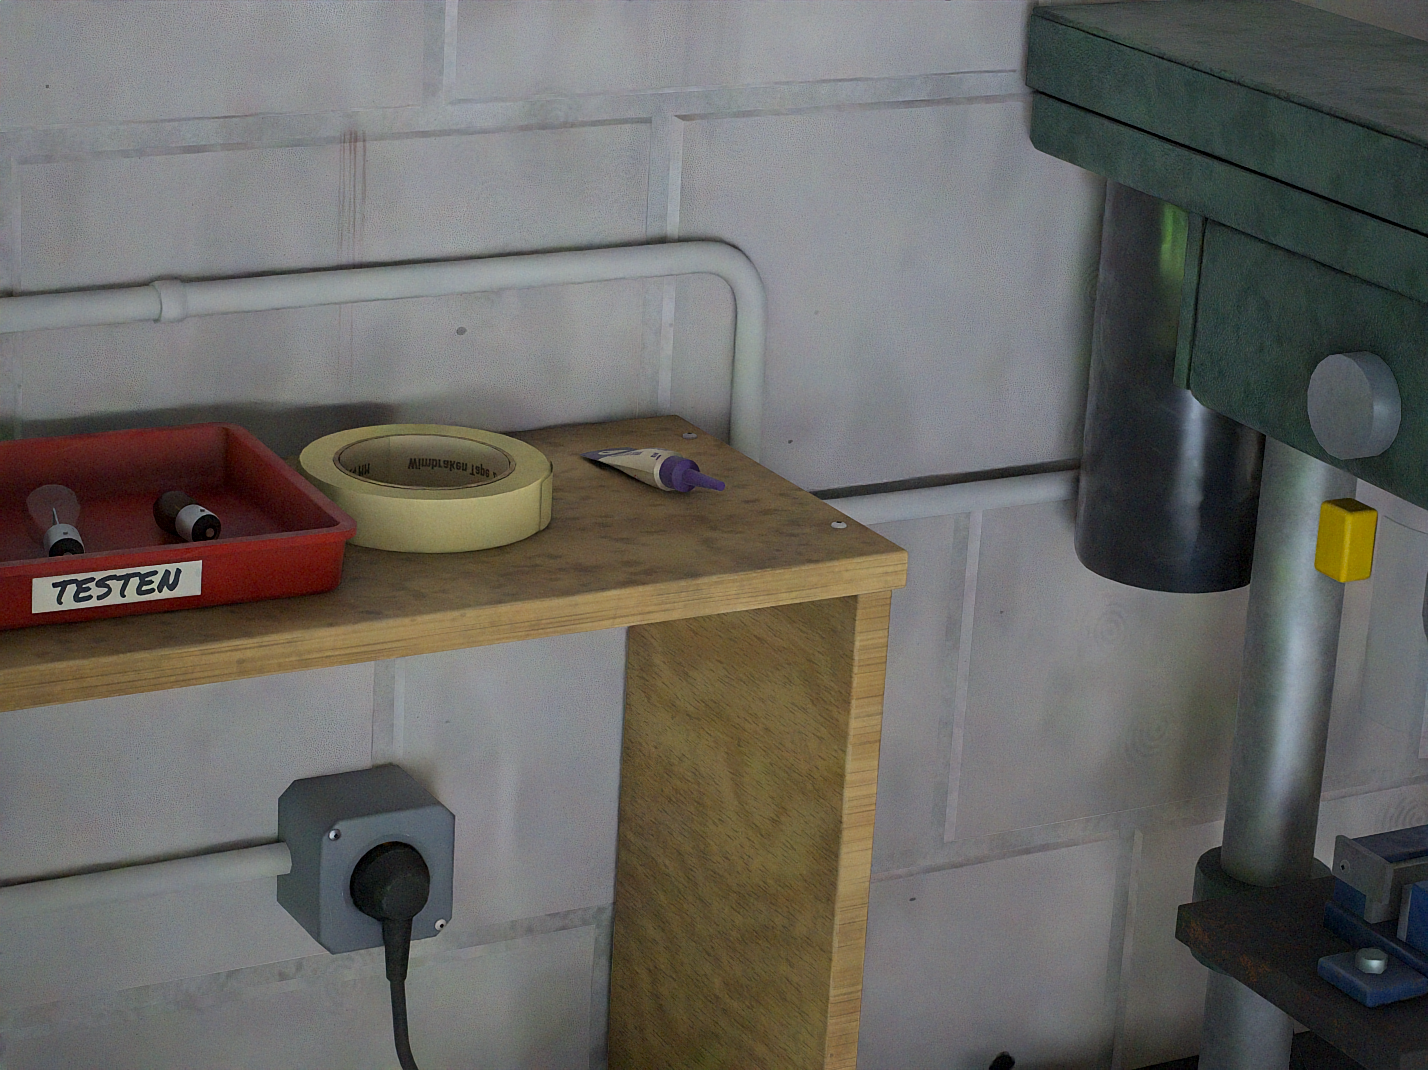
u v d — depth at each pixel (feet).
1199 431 5.875
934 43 5.826
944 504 6.049
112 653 4.647
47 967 5.562
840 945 5.394
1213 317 5.660
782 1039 5.563
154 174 5.242
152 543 5.019
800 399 5.915
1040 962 6.553
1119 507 5.961
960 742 6.308
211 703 5.559
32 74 5.106
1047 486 6.148
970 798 6.355
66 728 5.451
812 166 5.787
